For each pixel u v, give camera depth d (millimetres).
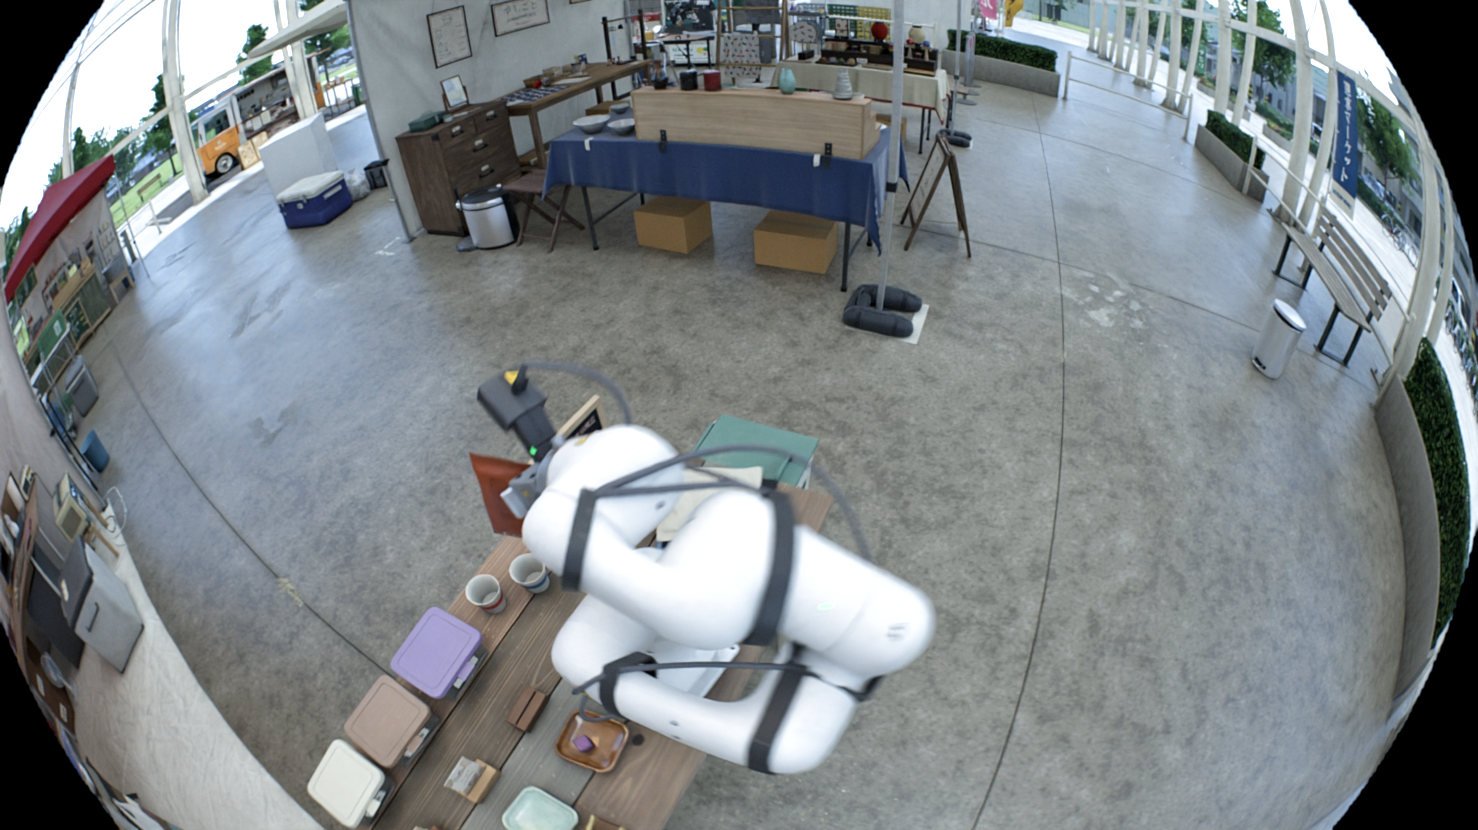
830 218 2305
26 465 924
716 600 361
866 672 399
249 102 8822
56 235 3218
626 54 4840
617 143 2457
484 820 553
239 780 943
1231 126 4265
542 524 372
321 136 4502
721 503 409
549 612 808
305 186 3884
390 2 2418
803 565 387
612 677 452
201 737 1016
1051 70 6232
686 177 2457
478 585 807
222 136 8214
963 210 2658
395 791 566
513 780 606
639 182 2554
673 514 921
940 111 3668
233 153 8780
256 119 7857
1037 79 6372
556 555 366
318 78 10029
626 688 447
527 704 680
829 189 2223
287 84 9651
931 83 3565
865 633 377
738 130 2217
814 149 2153
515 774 613
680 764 633
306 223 4060
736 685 717
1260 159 3862
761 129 2175
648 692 441
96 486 1860
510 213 3095
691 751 647
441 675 661
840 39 3914
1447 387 723
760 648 757
